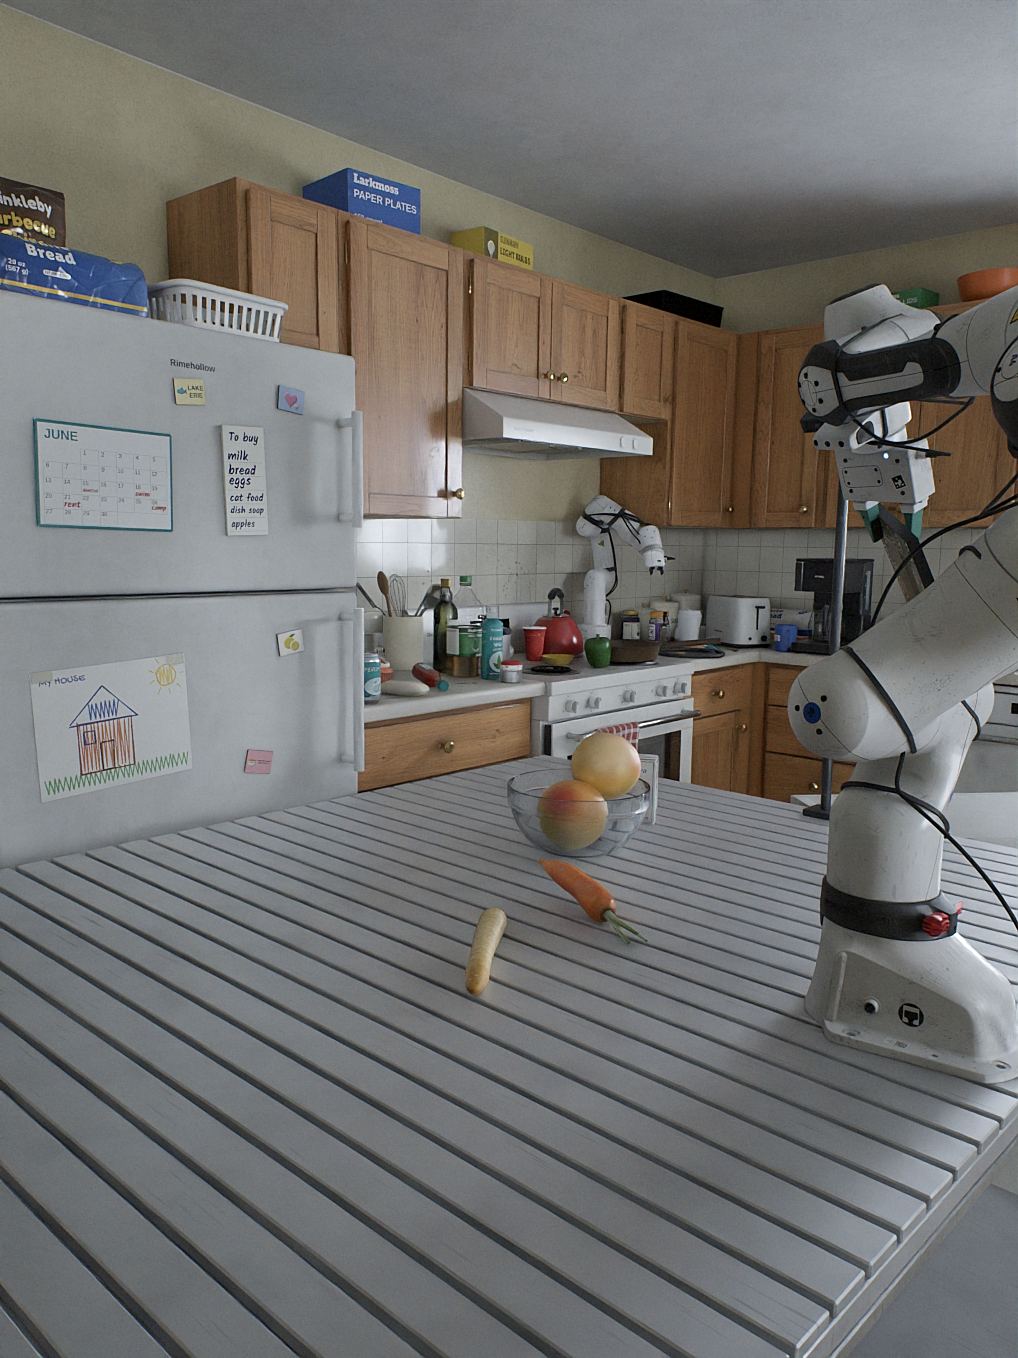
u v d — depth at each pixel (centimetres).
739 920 139.8
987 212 367.7
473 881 153.2
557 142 305.6
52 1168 83.5
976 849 173.8
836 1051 103.9
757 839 177.2
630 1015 110.8
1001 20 235.8
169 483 186.6
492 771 226.2
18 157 239.8
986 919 141.4
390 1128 89.2
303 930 133.4
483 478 362.2
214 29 243.0
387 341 283.2
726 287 455.9
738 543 462.5
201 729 196.6
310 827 180.6
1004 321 103.5
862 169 325.9
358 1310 68.6
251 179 284.0
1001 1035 101.9
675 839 176.4
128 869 157.0
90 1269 74.1
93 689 180.0
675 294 385.0
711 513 414.3
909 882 105.0
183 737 193.8
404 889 149.3
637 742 318.7
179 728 193.0
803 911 143.0
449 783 215.1
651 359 374.9
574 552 404.0
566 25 237.8
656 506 395.1
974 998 101.3
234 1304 69.1
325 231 264.1
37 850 175.7
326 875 155.1
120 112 256.1
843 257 421.4
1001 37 243.4
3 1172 84.0
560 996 115.1
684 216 372.4
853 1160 85.9
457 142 306.6
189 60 258.7
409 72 262.2
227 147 277.9
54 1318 68.0
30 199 206.1
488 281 308.8
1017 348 90.8
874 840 105.2
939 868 107.1
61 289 184.0
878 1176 84.1
